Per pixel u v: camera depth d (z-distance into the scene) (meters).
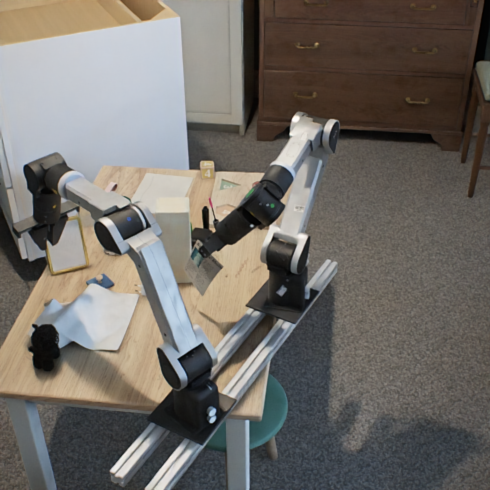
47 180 1.460
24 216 2.511
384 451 2.090
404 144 3.527
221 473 2.033
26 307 1.793
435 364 2.362
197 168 3.354
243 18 3.291
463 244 2.880
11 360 1.650
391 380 2.308
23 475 2.030
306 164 1.672
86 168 2.526
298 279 1.686
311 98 3.375
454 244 2.880
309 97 3.372
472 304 2.595
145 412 1.634
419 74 3.285
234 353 1.665
